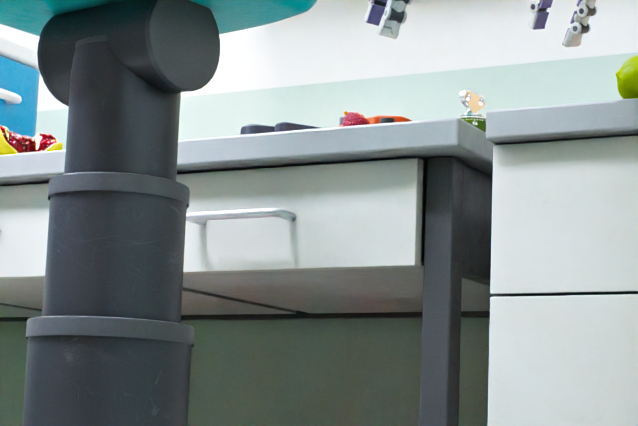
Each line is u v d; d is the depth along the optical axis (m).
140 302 1.206
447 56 2.409
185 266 1.820
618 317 1.517
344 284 1.939
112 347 1.182
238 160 1.773
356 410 2.384
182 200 1.251
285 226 1.761
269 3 1.258
